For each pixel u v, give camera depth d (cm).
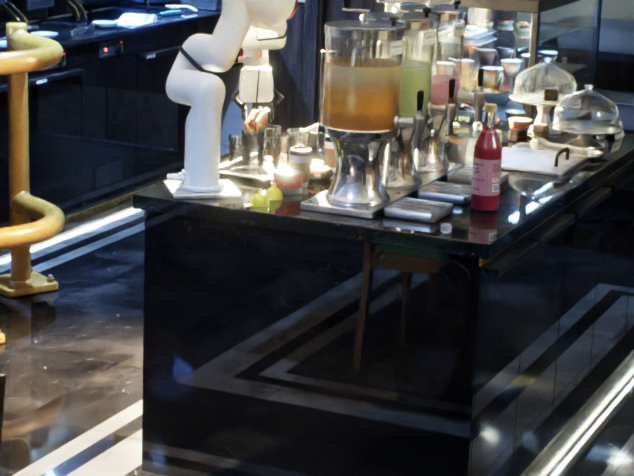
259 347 444.5
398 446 433.7
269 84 501.1
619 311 563.2
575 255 498.3
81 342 610.3
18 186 661.6
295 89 913.9
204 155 447.3
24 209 656.4
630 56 773.2
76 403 547.9
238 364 448.3
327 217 430.3
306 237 431.9
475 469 432.8
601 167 505.9
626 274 565.4
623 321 571.0
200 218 443.6
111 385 566.1
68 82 757.6
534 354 470.8
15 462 497.0
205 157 447.5
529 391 471.2
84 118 774.4
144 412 464.1
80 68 765.3
